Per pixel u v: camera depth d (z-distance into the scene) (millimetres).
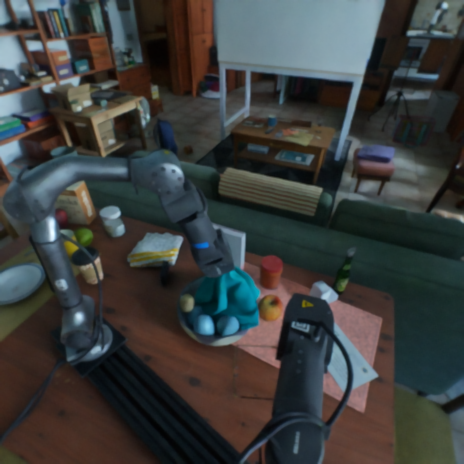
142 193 1339
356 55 2748
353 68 2816
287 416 350
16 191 449
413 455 876
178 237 1099
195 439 645
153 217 1316
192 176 1353
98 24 3211
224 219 1203
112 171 488
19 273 1001
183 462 589
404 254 1050
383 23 4481
